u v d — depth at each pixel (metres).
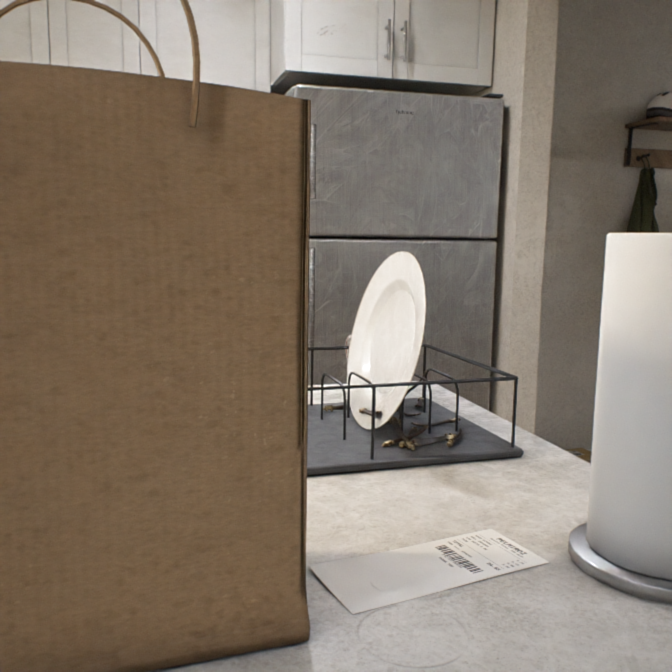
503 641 0.510
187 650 0.471
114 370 0.433
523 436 1.032
